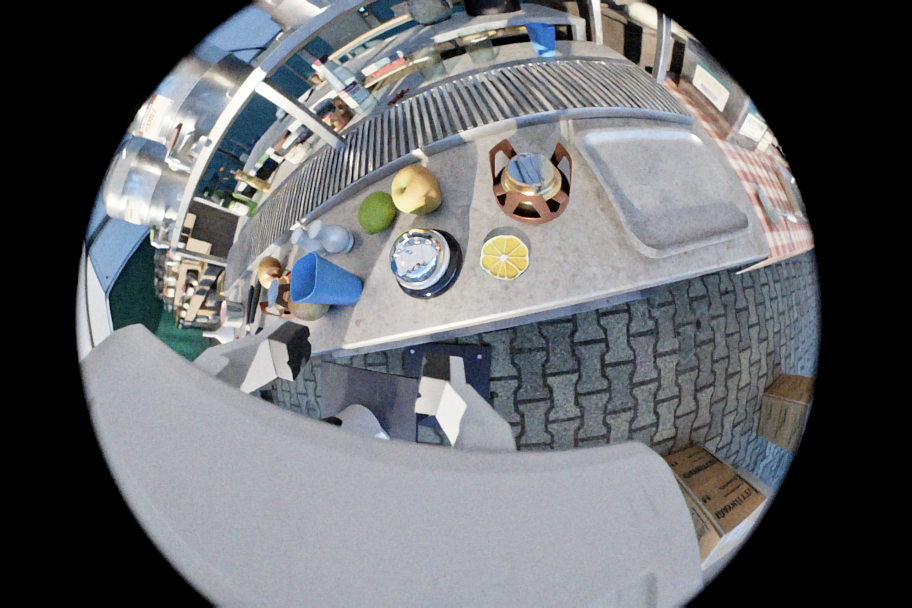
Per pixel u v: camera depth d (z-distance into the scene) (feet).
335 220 1.274
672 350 2.348
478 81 0.907
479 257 0.903
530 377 3.155
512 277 0.852
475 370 3.417
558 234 0.806
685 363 2.214
